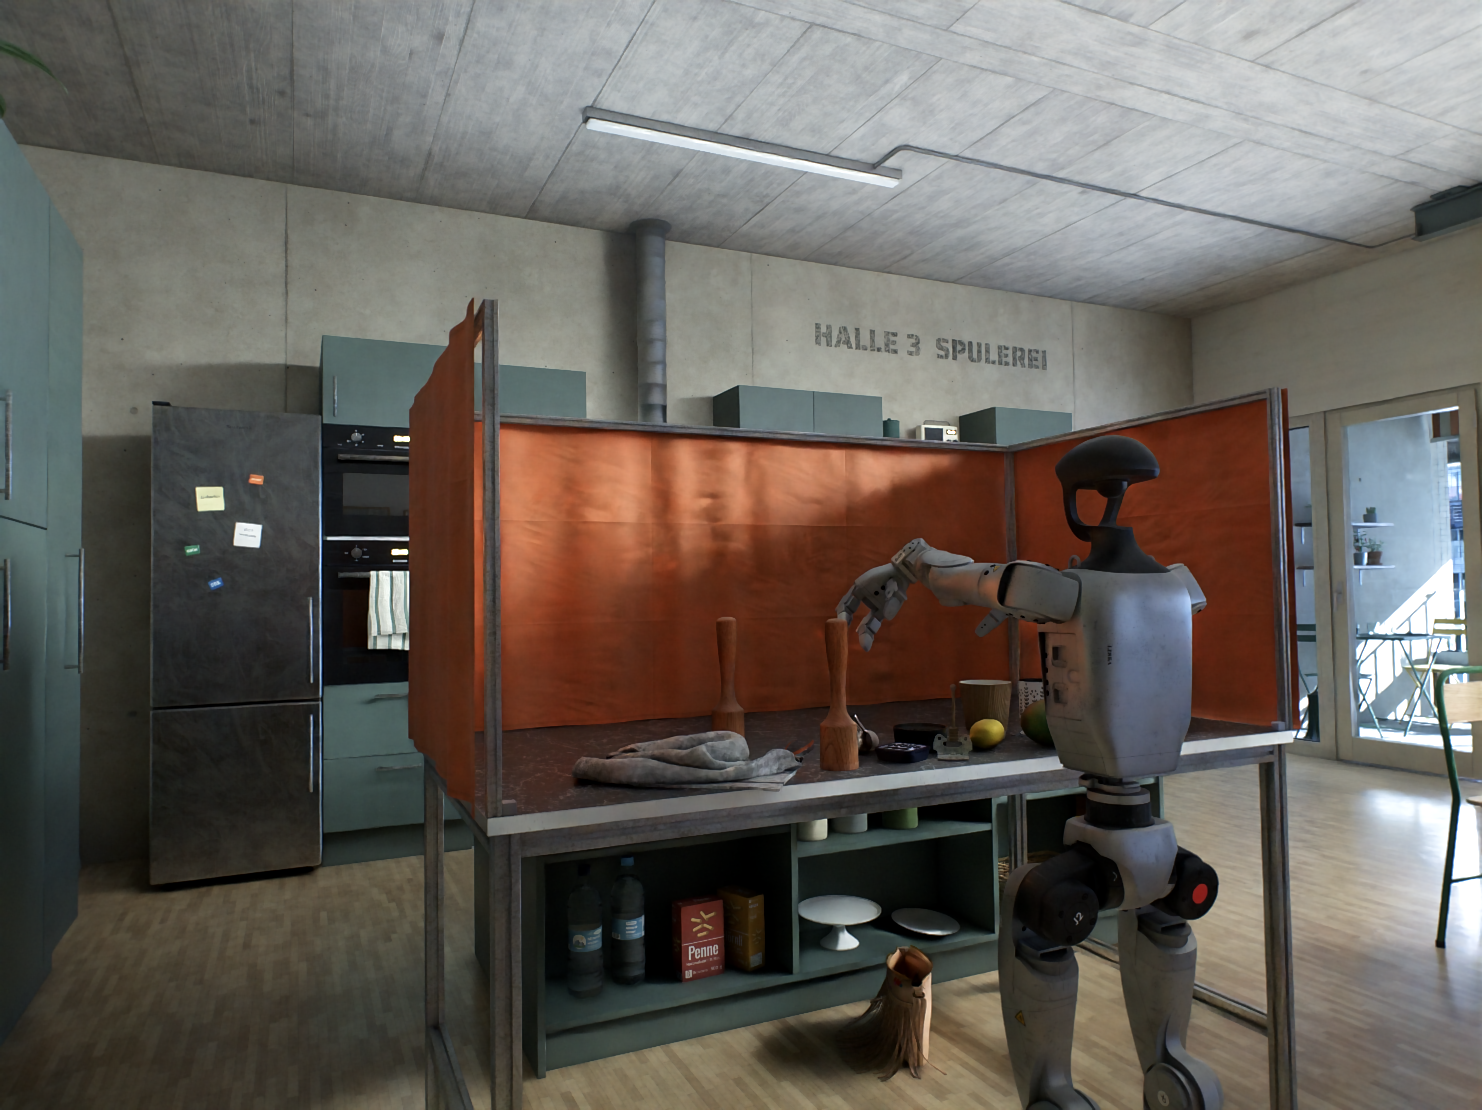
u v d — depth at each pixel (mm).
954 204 4876
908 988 2251
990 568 1398
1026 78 3683
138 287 4237
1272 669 2022
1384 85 3777
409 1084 2185
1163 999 1427
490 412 1312
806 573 2473
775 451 2438
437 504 1638
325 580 3958
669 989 2400
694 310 5355
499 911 1298
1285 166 4491
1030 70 3626
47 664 2573
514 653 2151
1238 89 3788
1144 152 4327
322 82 3633
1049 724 1395
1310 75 3694
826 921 2610
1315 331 6153
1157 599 1348
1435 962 2796
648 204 4814
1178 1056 1428
